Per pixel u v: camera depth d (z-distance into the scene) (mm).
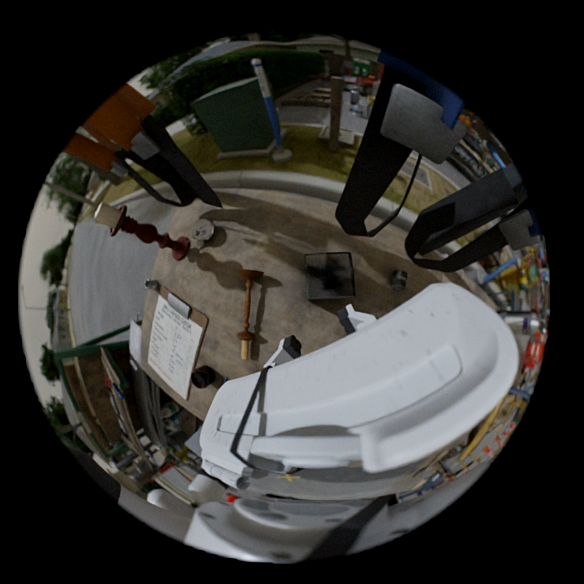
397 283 259
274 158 1087
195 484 158
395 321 64
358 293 298
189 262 367
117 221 149
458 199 75
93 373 398
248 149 1117
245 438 57
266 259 332
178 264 374
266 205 341
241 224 348
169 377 360
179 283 369
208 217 367
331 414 50
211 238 360
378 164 88
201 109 495
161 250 394
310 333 309
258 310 328
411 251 211
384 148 68
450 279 253
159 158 157
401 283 254
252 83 326
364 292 296
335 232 312
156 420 804
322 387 63
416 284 275
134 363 693
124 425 452
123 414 436
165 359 364
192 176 174
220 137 927
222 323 340
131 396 771
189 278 364
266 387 87
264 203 342
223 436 64
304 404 61
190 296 360
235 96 416
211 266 354
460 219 84
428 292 58
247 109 577
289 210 331
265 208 341
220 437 64
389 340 59
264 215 340
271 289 327
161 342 369
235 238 348
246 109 577
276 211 336
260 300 329
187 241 331
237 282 340
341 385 58
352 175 116
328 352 81
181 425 1204
